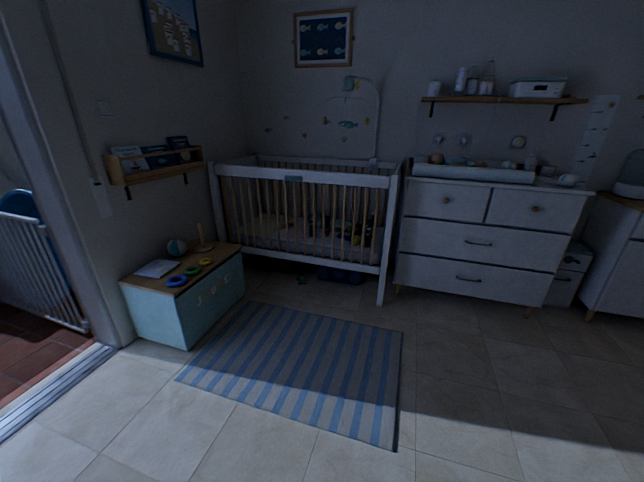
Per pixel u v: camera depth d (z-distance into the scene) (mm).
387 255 1756
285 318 1799
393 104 1977
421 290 2136
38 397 1246
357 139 2146
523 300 1749
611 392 1328
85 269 1302
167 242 1739
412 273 1903
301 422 1180
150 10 1379
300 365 1457
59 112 1104
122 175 1293
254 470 1015
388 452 1080
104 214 1332
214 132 2010
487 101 1675
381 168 2181
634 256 1536
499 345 1616
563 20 1542
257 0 1960
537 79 1537
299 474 1006
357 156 2198
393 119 2016
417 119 1970
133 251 1519
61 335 1617
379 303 1919
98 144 1267
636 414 1222
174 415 1198
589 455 1067
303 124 2222
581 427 1171
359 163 2181
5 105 1025
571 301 2028
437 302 1997
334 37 1907
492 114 1826
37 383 1318
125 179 1308
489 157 1931
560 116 1722
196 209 1945
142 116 1457
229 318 1797
